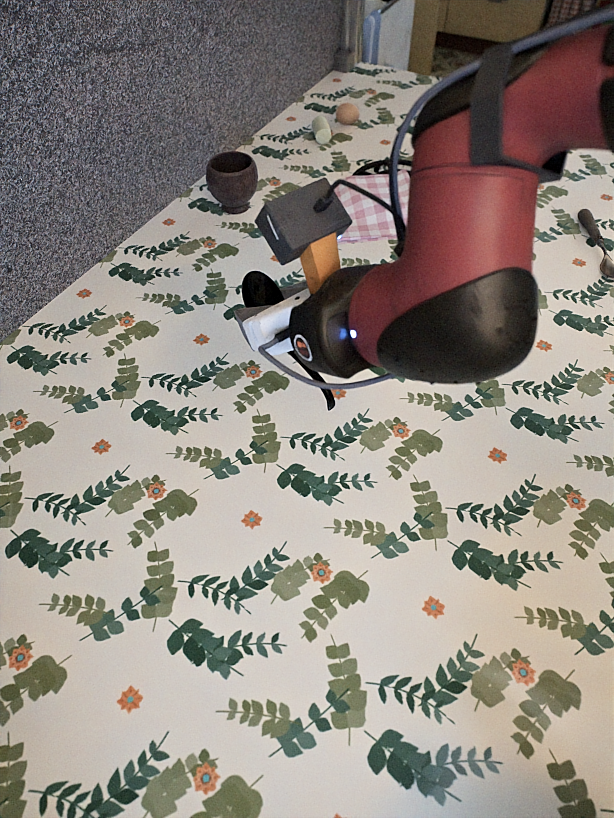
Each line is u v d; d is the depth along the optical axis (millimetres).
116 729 581
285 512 730
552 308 959
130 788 551
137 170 1040
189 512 730
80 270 1006
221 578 677
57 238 939
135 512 730
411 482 756
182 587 671
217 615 651
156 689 604
